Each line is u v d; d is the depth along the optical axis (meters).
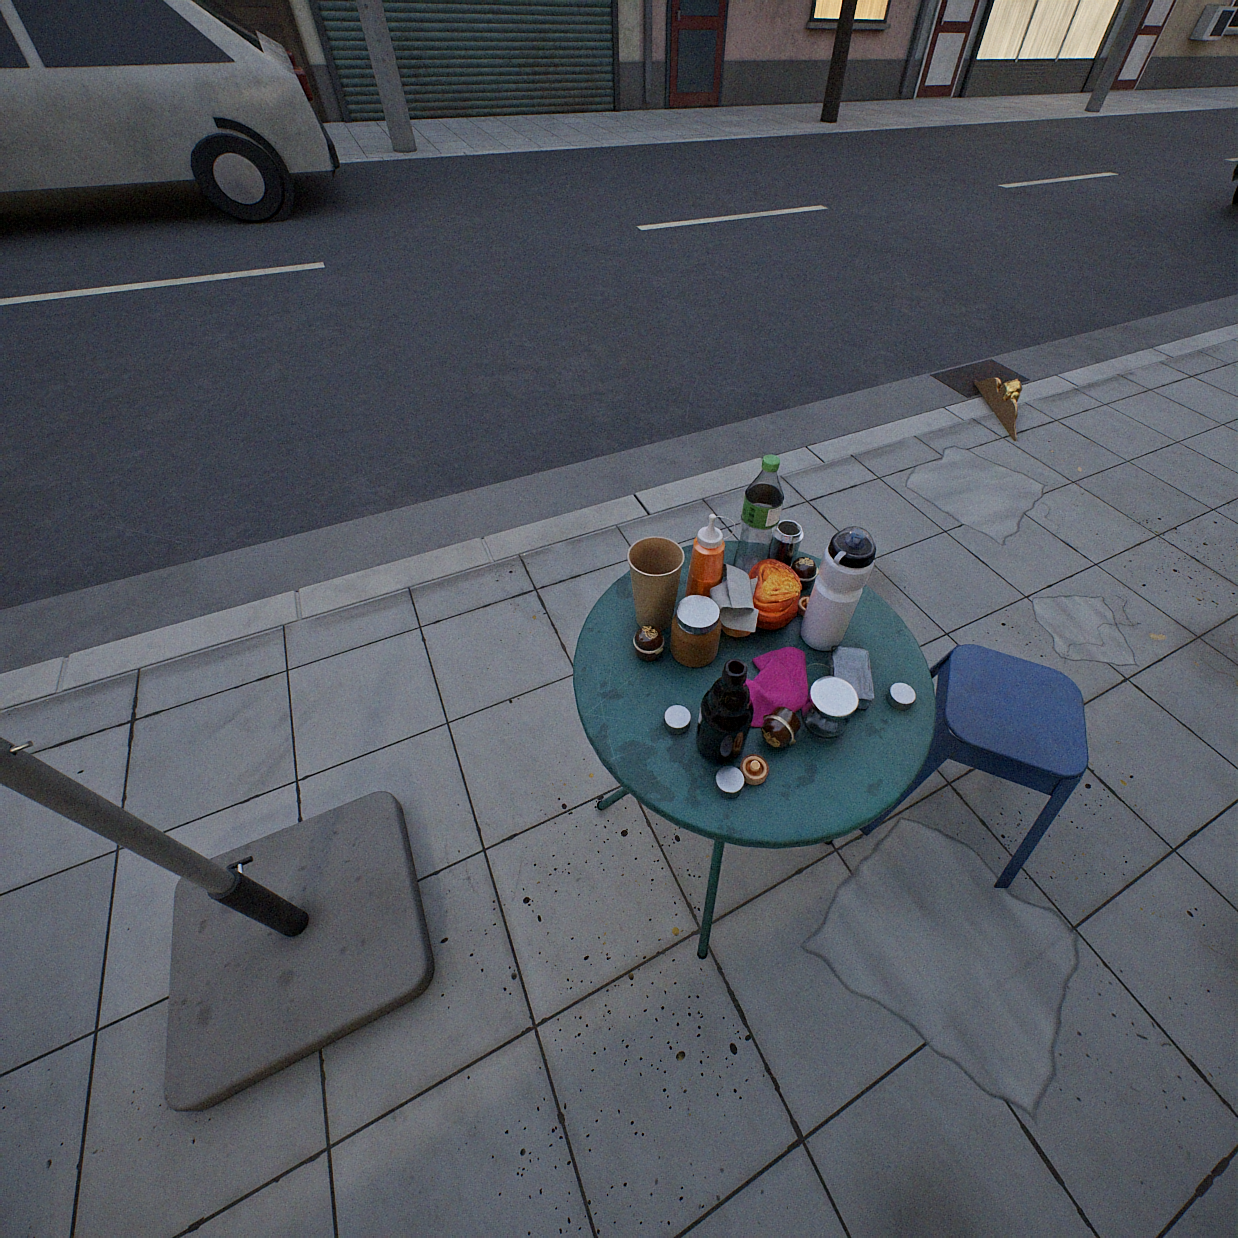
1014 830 1.504
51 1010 1.183
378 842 1.362
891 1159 1.076
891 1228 1.017
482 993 1.228
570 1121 1.096
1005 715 1.215
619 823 1.481
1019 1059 1.183
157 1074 1.122
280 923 1.164
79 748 1.568
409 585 2.014
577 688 0.903
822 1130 1.100
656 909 1.349
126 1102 1.093
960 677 1.277
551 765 1.582
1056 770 1.133
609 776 1.566
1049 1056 1.188
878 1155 1.079
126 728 1.613
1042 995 1.259
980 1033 1.210
